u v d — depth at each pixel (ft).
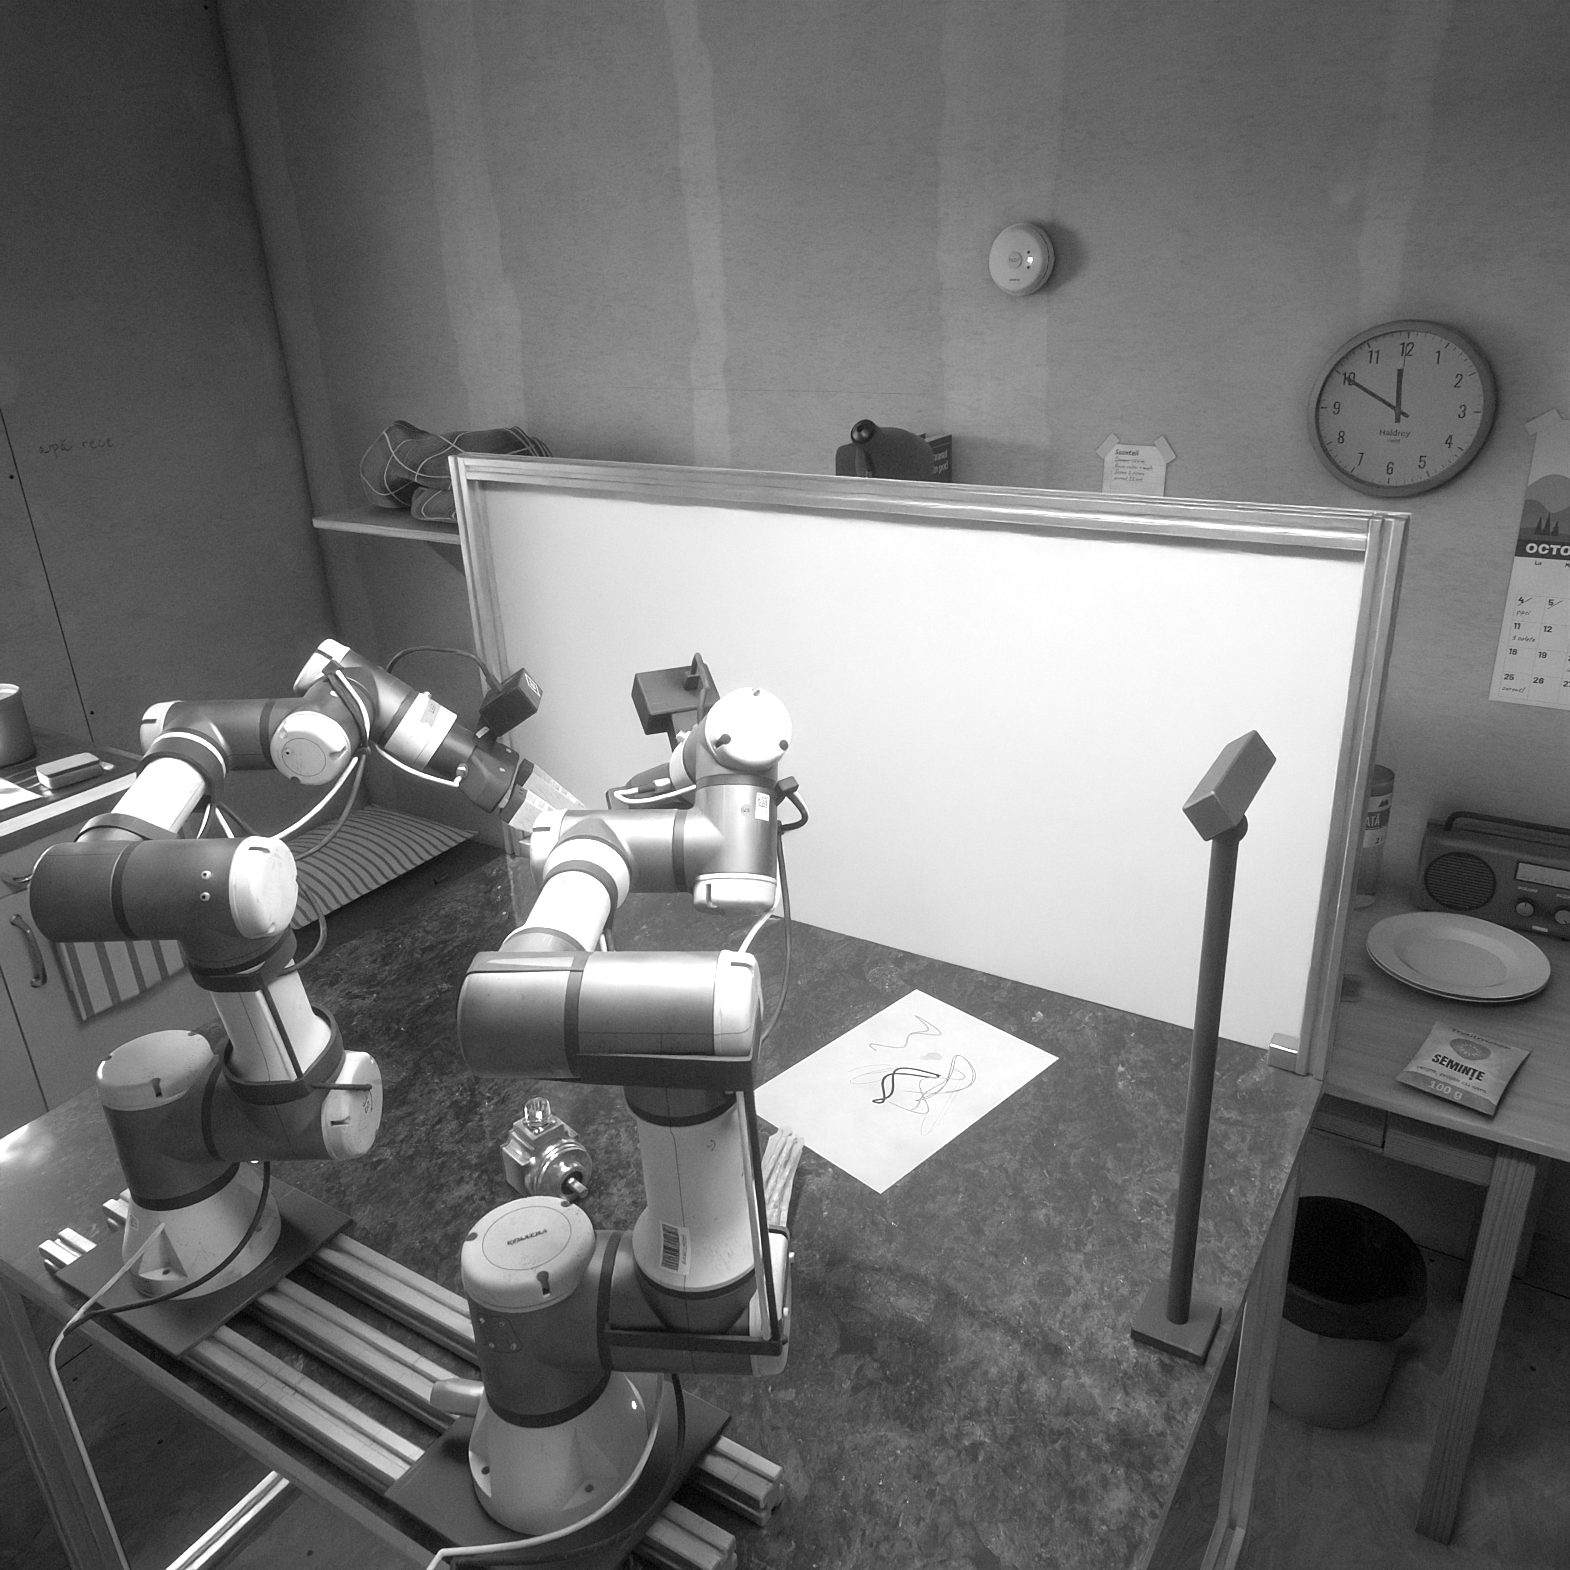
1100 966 4.876
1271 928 4.445
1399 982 5.979
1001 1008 4.940
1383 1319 6.117
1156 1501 3.006
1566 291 5.605
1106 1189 3.987
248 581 10.304
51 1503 4.771
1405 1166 7.507
